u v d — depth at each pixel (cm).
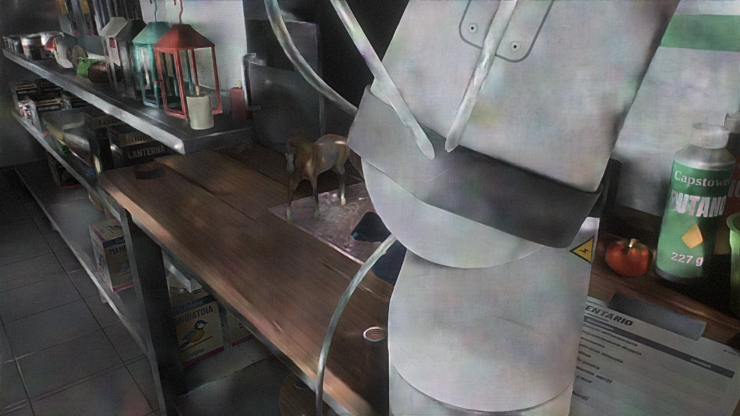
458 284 26.1
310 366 61.0
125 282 219.1
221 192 107.8
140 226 116.5
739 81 80.5
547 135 17.3
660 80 89.1
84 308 234.7
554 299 25.1
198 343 174.3
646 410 51.1
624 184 98.3
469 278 26.2
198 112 145.4
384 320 66.1
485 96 17.4
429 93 18.2
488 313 24.6
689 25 83.8
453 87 17.7
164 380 137.5
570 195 18.1
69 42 259.9
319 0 106.3
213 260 81.2
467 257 20.2
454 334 24.0
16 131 385.0
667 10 15.8
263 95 130.7
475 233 19.4
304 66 20.3
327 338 33.5
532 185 17.9
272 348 76.4
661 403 51.9
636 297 69.8
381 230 83.9
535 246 19.7
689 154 67.9
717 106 83.6
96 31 281.2
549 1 15.9
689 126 87.4
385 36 118.7
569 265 25.9
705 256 70.9
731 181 73.8
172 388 139.6
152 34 166.5
